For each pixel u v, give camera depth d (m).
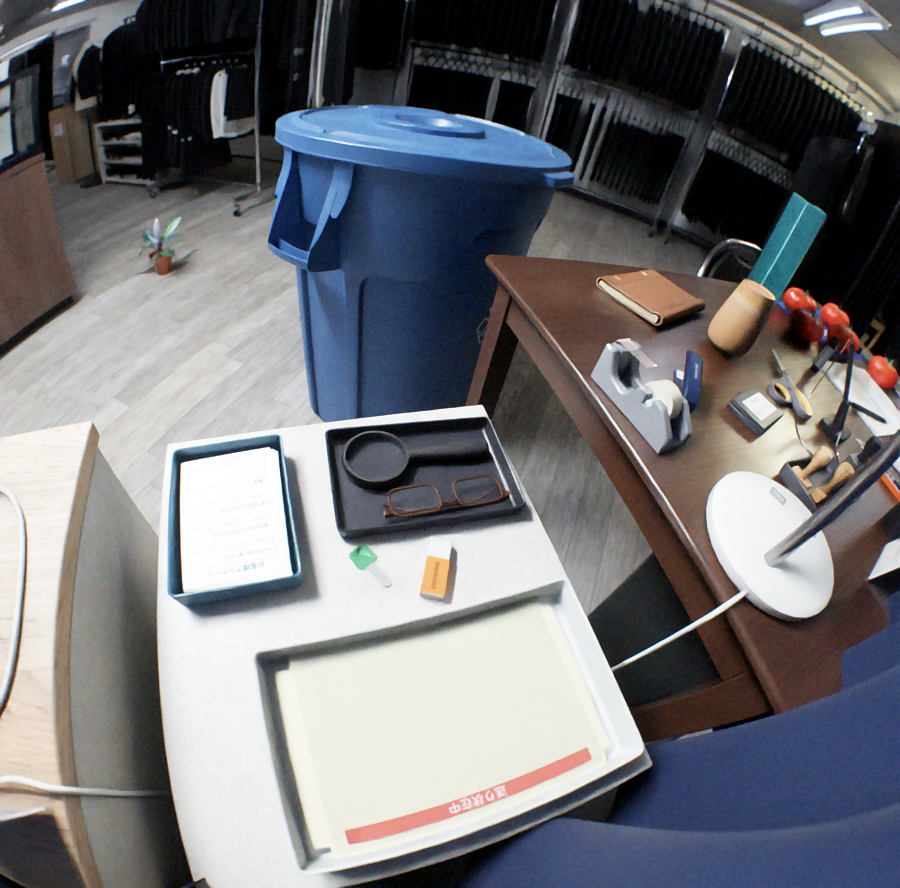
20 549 0.244
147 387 1.318
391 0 2.612
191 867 0.210
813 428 0.549
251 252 2.023
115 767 0.234
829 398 0.634
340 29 1.549
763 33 1.914
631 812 0.342
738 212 2.945
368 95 3.748
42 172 1.059
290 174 0.737
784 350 0.713
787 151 2.302
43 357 1.326
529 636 0.379
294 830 0.242
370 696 0.324
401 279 0.841
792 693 0.277
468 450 0.507
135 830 0.215
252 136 3.963
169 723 0.284
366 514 0.450
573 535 1.226
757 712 0.318
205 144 2.231
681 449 0.450
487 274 0.905
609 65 2.655
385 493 0.471
